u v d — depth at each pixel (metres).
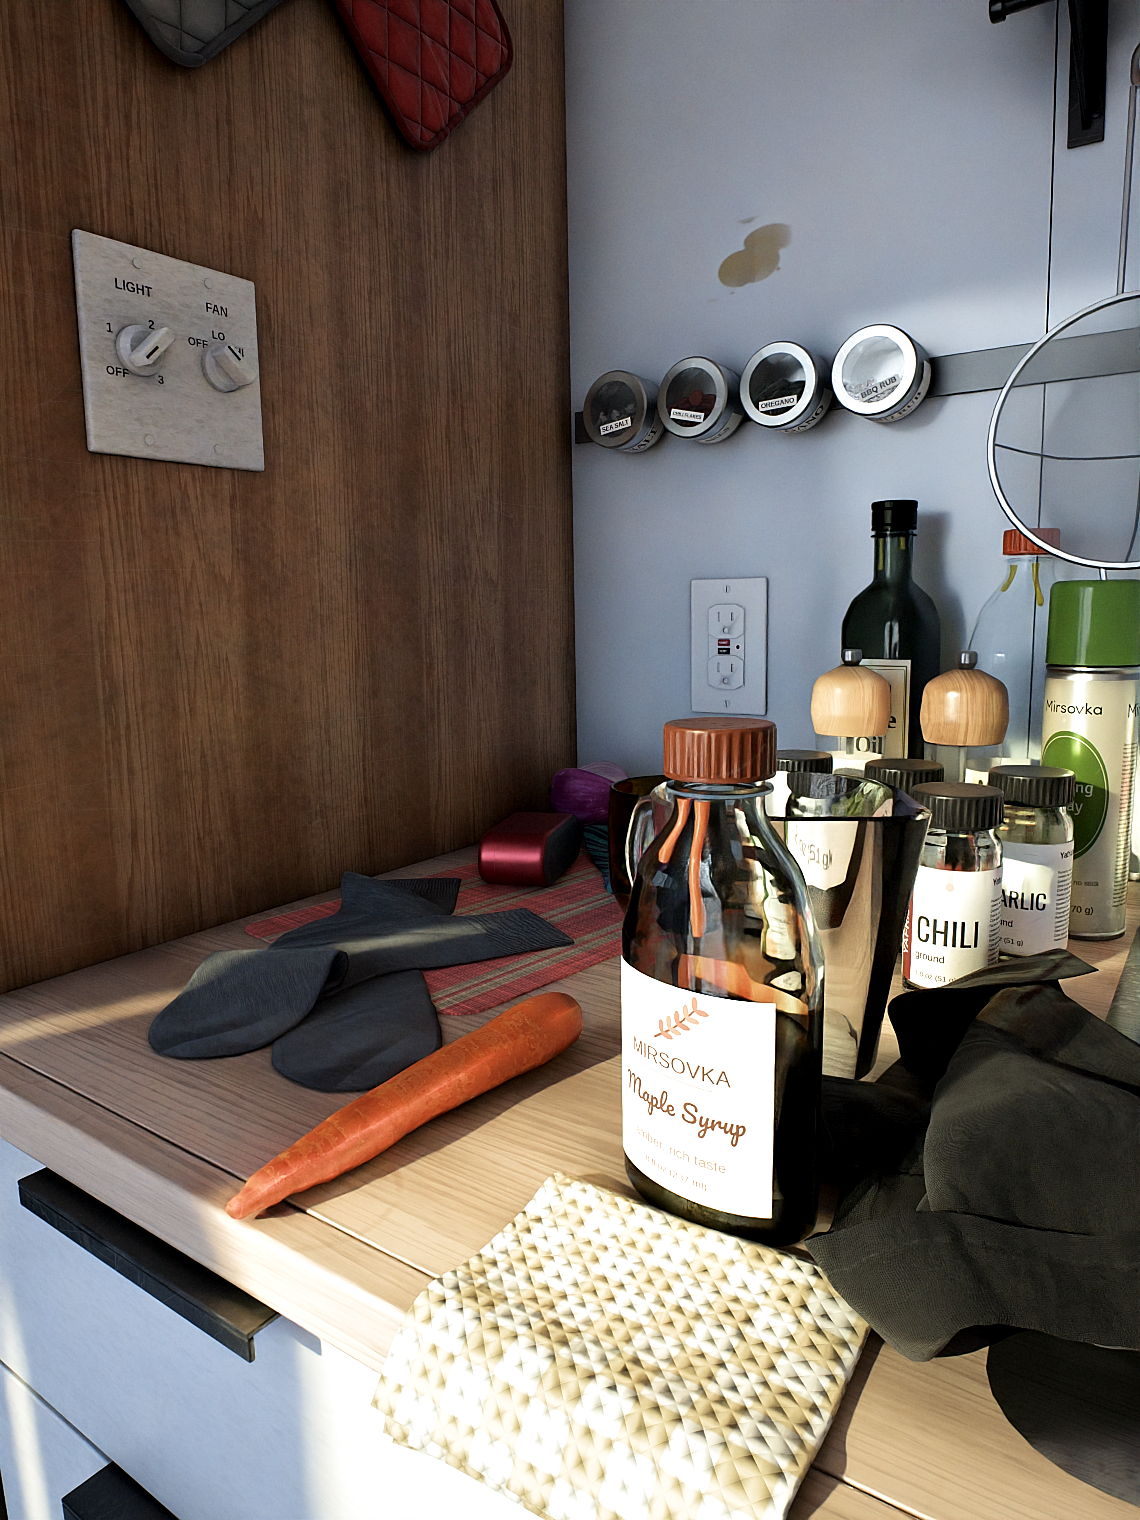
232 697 0.615
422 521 0.743
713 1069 0.289
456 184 0.746
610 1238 0.295
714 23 0.765
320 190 0.641
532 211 0.824
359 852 0.715
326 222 0.647
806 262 0.750
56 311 0.507
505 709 0.843
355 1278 0.285
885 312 0.721
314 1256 0.296
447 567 0.770
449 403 0.758
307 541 0.655
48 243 0.501
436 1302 0.263
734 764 0.283
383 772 0.729
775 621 0.805
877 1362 0.249
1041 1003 0.394
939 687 0.582
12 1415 0.488
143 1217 0.348
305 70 0.624
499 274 0.795
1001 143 0.661
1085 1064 0.361
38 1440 0.473
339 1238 0.304
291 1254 0.298
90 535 0.532
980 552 0.706
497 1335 0.251
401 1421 0.248
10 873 0.510
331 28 0.638
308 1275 0.293
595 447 0.881
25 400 0.498
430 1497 0.296
